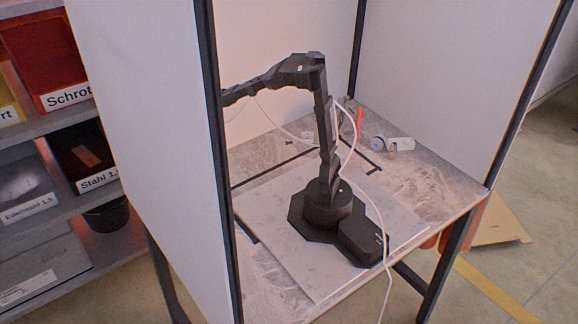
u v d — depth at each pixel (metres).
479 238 2.111
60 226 1.657
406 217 1.175
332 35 1.397
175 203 0.750
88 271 1.769
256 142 1.416
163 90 0.552
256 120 1.396
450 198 1.244
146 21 0.503
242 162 1.342
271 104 1.398
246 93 0.994
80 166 1.704
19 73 1.391
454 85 1.234
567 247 2.085
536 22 0.986
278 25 1.242
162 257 1.406
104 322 1.754
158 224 0.975
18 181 1.630
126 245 1.871
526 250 2.067
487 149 1.227
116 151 1.063
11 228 1.471
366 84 1.531
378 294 1.876
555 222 2.203
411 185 1.281
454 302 1.854
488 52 1.111
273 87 0.919
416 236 1.133
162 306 1.813
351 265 1.056
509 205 2.286
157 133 0.663
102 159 1.737
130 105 0.740
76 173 1.673
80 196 1.589
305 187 1.137
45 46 1.564
